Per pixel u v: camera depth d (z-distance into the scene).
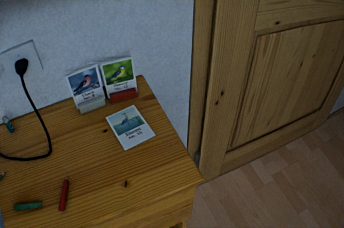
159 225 0.657
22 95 0.611
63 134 0.604
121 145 0.584
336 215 1.230
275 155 1.493
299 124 1.405
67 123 0.624
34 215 0.475
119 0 0.557
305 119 1.397
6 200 0.491
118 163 0.556
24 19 0.484
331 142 1.536
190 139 1.052
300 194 1.331
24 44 0.515
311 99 1.262
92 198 0.505
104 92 0.687
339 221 1.204
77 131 0.609
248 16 0.705
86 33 0.580
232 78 0.869
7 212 0.473
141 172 0.542
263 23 0.748
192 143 1.080
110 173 0.541
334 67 1.145
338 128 1.604
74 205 0.494
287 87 1.071
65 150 0.576
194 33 0.697
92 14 0.553
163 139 0.593
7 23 0.468
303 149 1.512
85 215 0.482
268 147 1.426
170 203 0.580
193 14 0.662
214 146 1.142
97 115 0.639
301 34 0.862
